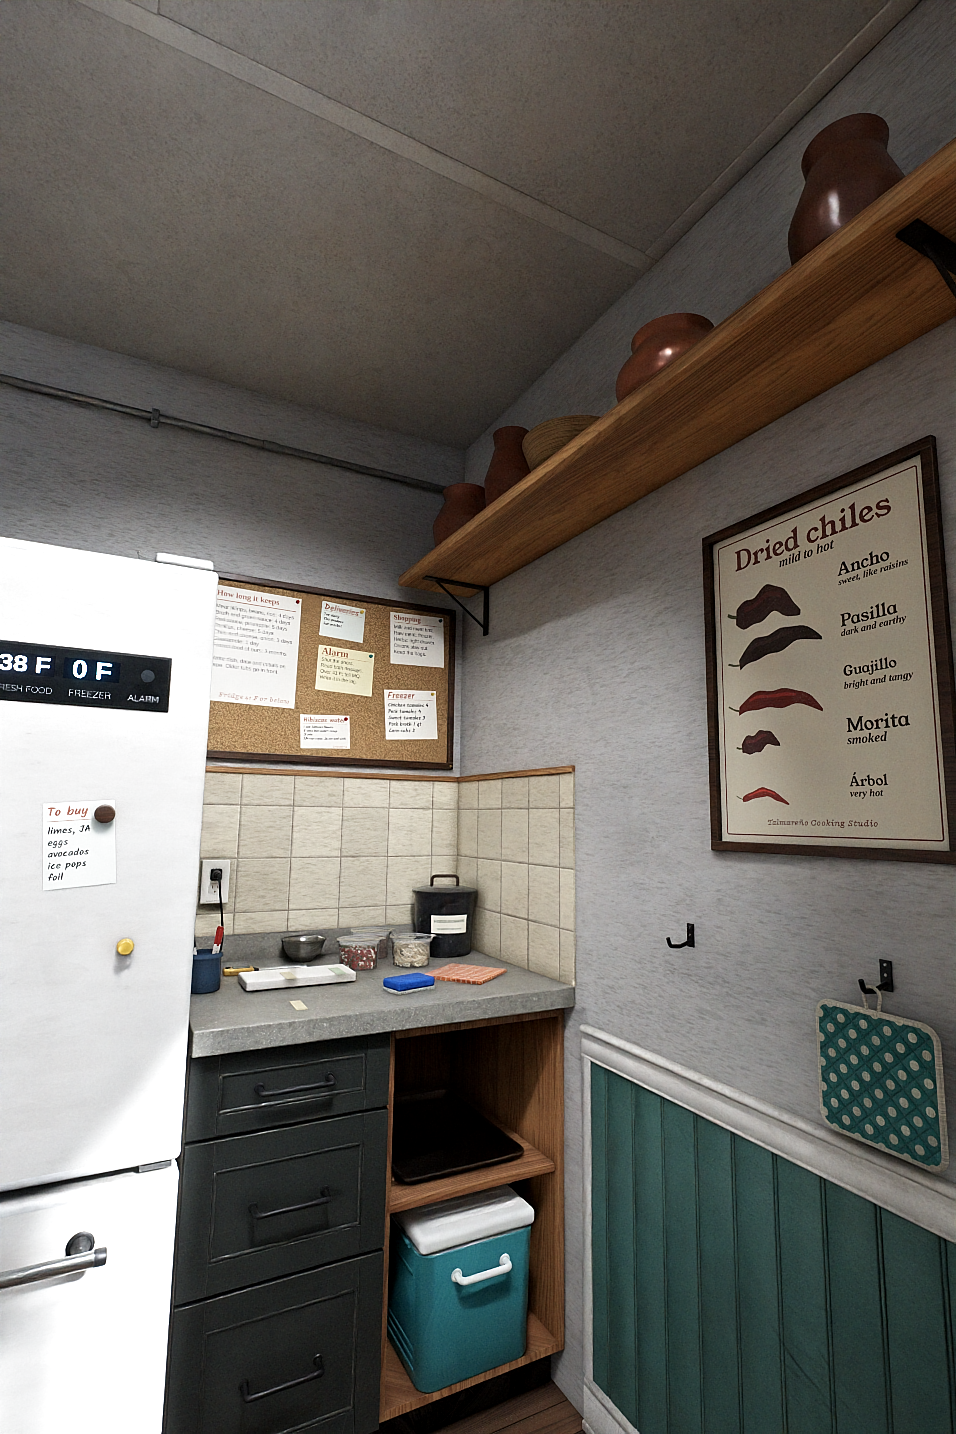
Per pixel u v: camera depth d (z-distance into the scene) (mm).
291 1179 1403
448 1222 1583
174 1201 1190
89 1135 1143
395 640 2312
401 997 1599
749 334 1088
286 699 2123
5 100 1311
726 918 1336
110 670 1231
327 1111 1446
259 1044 1376
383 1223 1473
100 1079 1159
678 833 1463
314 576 2221
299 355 2024
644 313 1692
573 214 1540
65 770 1185
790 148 1341
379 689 2267
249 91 1288
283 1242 1380
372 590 2308
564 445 1556
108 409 1994
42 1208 1104
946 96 1082
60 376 1946
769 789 1270
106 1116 1157
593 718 1748
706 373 1184
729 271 1457
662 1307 1389
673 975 1445
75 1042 1149
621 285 1743
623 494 1627
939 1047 950
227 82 1273
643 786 1568
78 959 1163
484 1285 1573
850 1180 1071
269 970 1742
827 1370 1084
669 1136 1407
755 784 1298
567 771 1805
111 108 1323
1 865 1129
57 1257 1106
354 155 1410
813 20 1162
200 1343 1295
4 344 1891
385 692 2275
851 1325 1057
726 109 1309
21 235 1617
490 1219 1602
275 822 2073
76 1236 1118
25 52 1227
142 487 2013
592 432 1388
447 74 1254
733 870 1330
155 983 1212
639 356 1307
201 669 1304
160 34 1192
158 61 1239
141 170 1449
